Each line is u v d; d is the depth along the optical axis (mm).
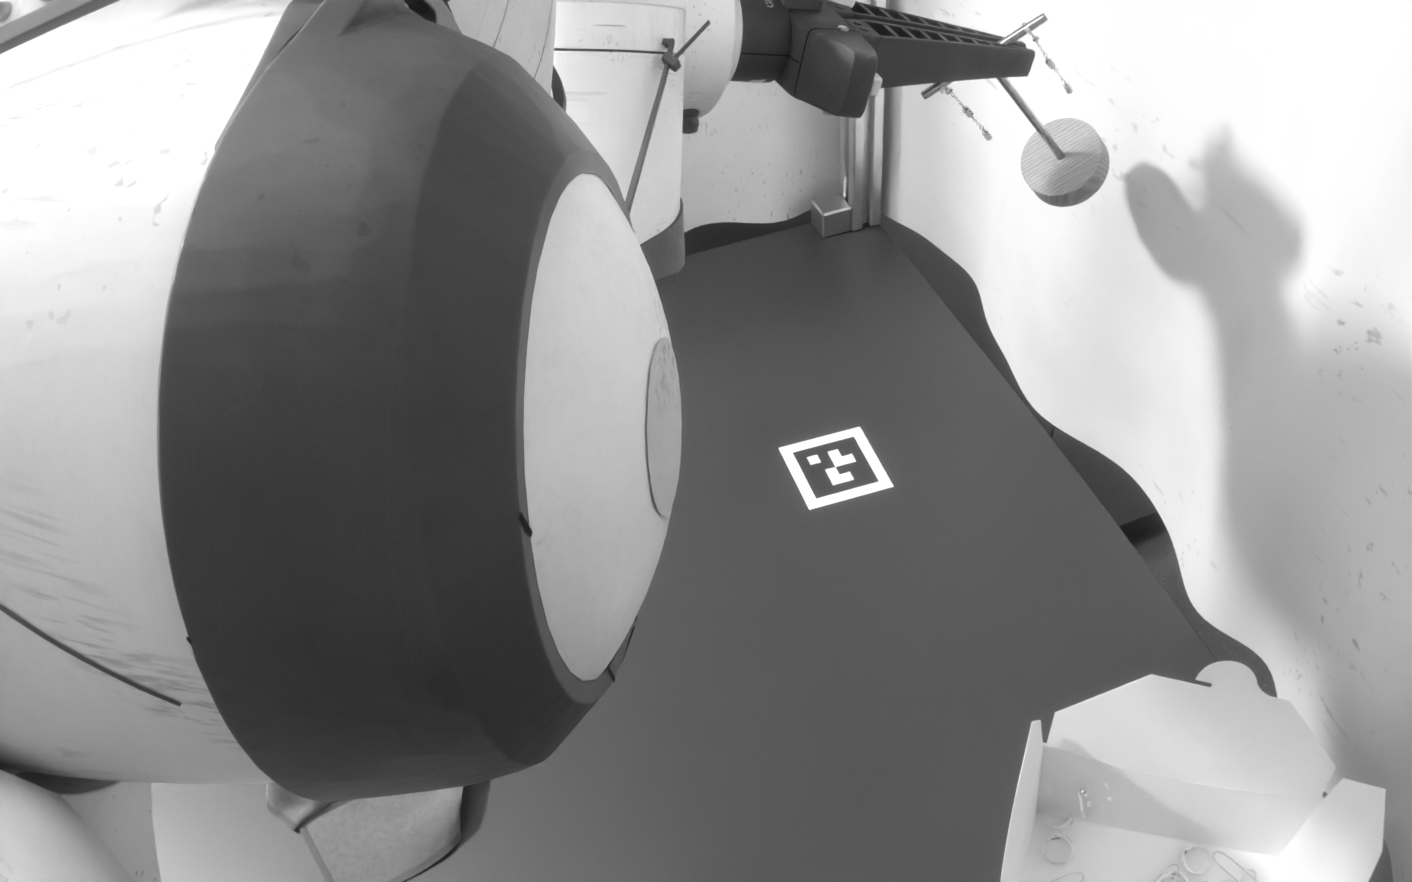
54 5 180
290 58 163
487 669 153
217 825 841
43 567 146
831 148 1248
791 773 852
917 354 1127
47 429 143
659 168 538
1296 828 748
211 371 139
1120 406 988
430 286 144
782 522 1005
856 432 1066
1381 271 641
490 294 148
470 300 146
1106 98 845
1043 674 890
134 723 158
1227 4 712
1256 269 777
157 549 144
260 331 140
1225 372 843
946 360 1120
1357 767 758
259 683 148
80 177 153
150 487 143
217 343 140
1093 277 939
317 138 151
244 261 142
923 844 807
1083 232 925
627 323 169
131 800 206
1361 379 689
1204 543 889
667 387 179
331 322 140
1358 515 727
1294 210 710
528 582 152
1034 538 977
